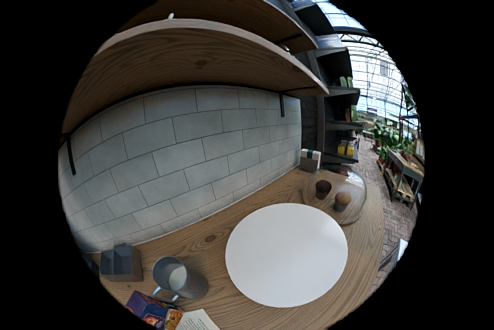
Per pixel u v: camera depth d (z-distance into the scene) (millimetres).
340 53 390
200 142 318
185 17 99
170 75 170
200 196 358
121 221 188
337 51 370
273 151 531
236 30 87
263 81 326
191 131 294
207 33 76
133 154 205
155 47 63
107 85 59
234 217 381
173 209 306
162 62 110
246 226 245
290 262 142
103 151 138
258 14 136
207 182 363
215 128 335
